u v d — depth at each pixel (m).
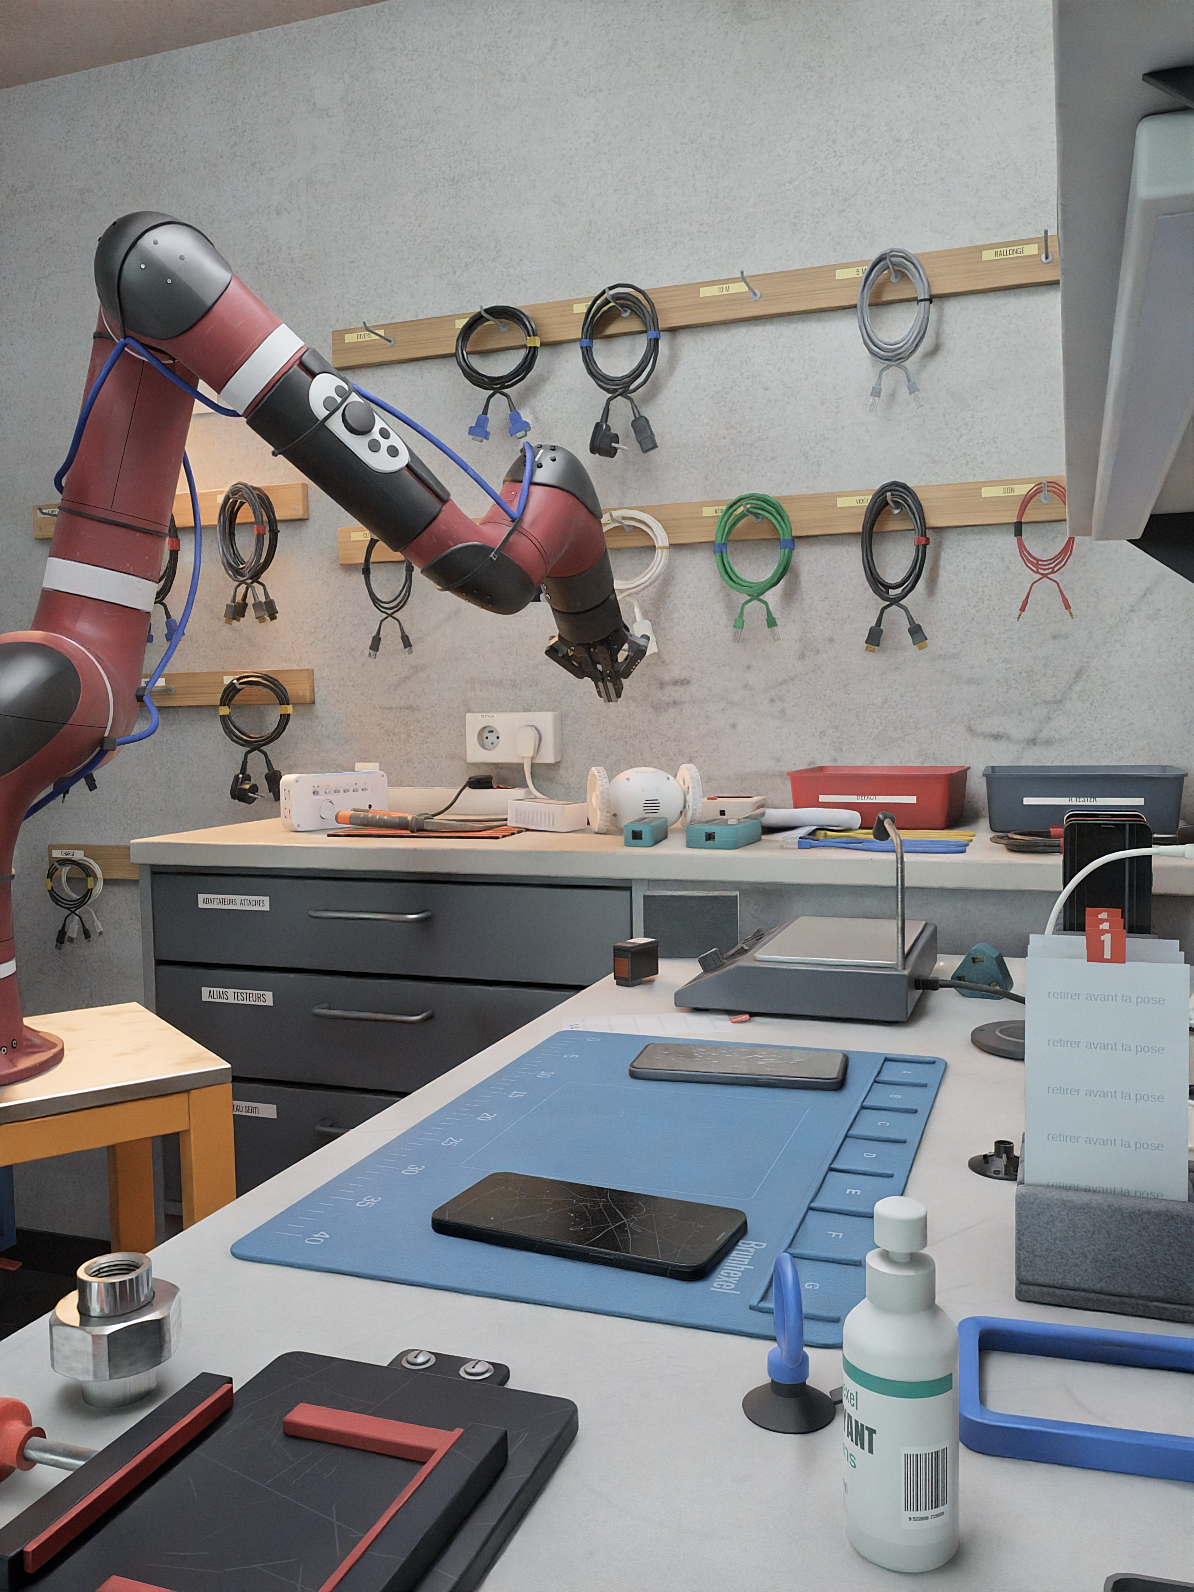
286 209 2.172
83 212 2.312
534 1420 0.474
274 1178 0.752
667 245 1.955
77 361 2.339
